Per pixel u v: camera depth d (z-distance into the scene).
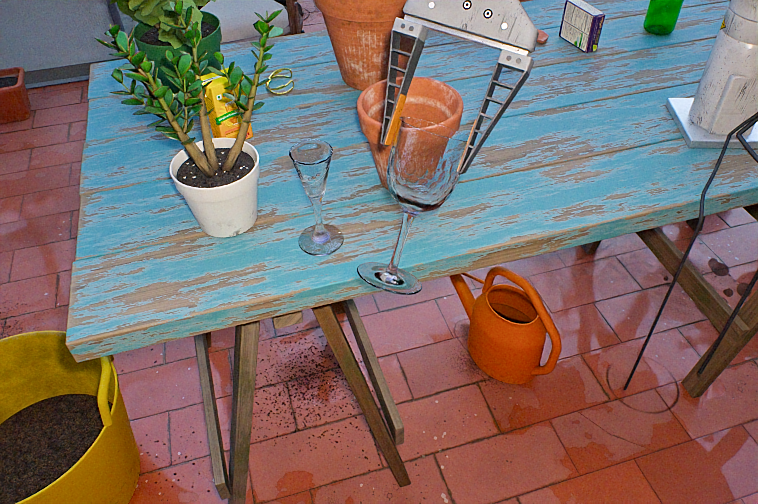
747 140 0.922
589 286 1.756
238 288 0.740
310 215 0.835
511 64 0.545
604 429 1.431
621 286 1.754
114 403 1.155
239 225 0.795
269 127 0.995
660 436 1.416
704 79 0.924
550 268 1.811
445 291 1.751
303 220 0.828
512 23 0.539
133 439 1.319
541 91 1.064
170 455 1.402
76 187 2.130
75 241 1.929
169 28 0.922
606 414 1.459
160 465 1.383
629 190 0.863
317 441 1.420
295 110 1.032
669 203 0.842
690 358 1.571
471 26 0.551
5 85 2.384
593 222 0.816
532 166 0.908
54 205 2.060
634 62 1.135
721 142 0.925
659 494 1.318
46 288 1.785
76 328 0.699
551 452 1.391
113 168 0.921
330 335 0.914
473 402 1.489
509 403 1.485
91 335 0.691
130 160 0.935
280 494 1.331
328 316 0.884
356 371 0.996
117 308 0.720
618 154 0.926
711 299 1.383
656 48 1.174
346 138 0.969
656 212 0.836
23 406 1.369
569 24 1.178
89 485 1.135
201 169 0.748
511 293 1.538
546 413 1.464
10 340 1.276
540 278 1.782
